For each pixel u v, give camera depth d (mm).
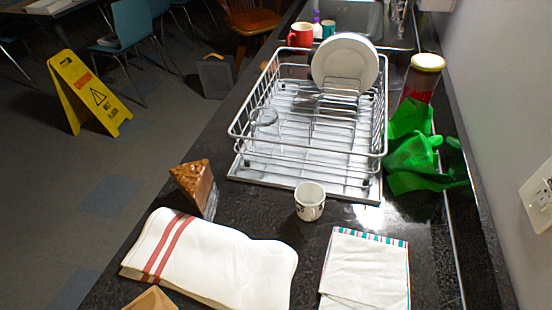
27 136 2224
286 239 530
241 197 602
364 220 553
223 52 3165
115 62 3080
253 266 478
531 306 330
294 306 448
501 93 470
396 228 538
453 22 779
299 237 532
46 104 2538
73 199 1767
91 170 1939
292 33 995
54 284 1396
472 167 508
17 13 2056
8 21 2539
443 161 629
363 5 1496
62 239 1571
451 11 794
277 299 436
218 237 510
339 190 603
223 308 446
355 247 501
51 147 2122
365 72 735
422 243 515
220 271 472
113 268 501
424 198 585
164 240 516
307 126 758
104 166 1962
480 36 589
